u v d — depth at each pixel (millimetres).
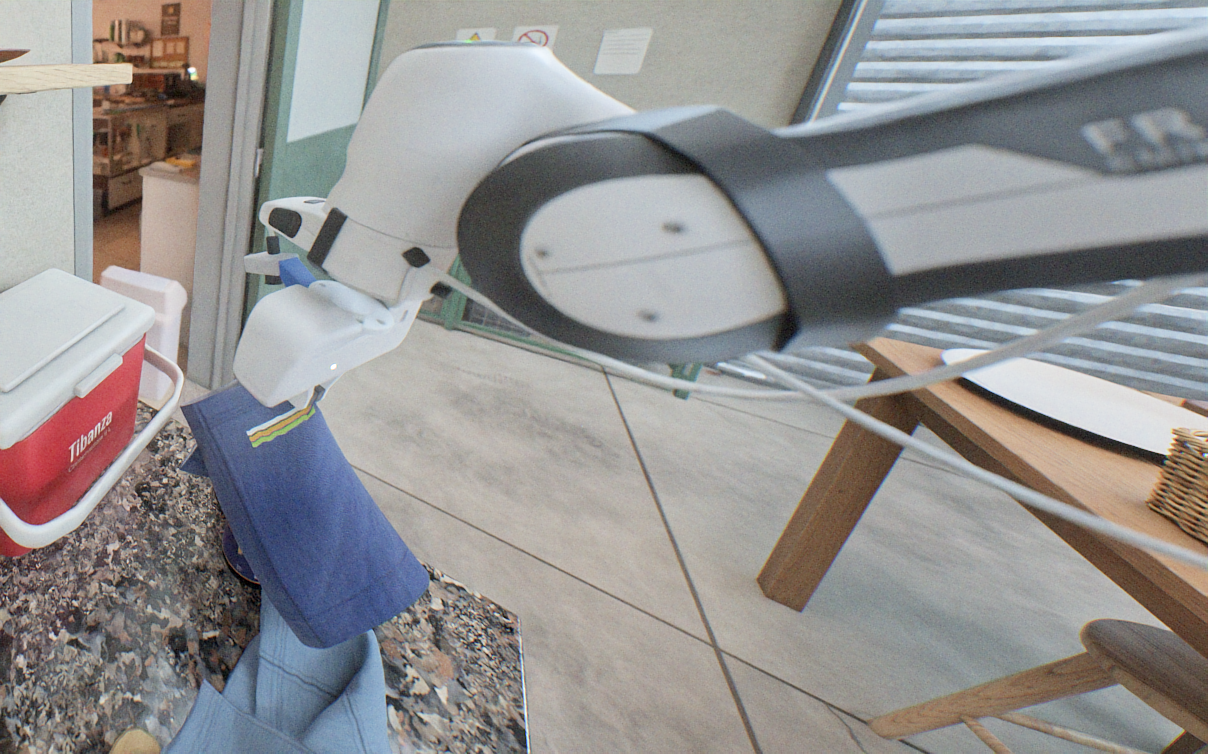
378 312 358
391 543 381
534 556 1281
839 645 1078
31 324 558
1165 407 794
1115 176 120
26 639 427
